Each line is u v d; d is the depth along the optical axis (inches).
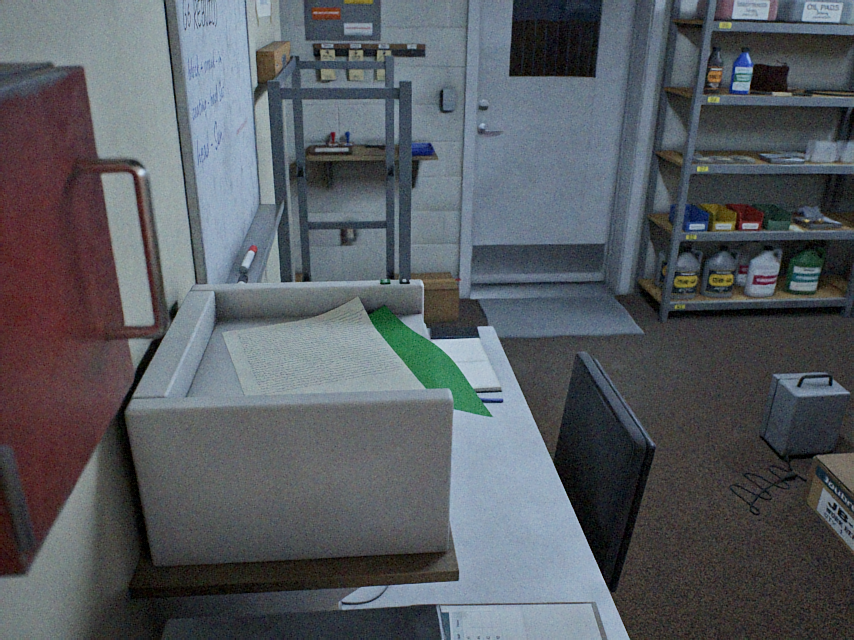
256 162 76.81
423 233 168.63
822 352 151.01
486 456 64.26
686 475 110.89
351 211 164.77
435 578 34.02
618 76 166.14
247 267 58.96
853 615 85.06
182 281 44.83
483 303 172.18
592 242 182.33
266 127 90.89
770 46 158.67
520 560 52.28
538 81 164.90
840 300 166.38
